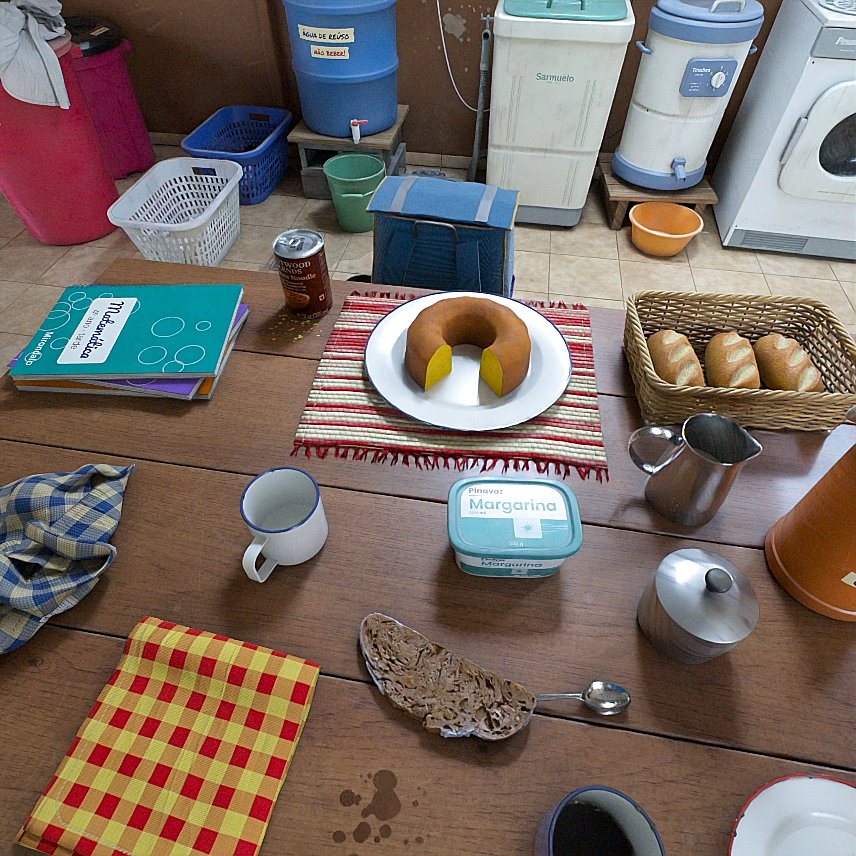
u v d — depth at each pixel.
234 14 2.560
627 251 2.411
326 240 2.457
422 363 0.731
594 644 0.545
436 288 1.126
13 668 0.527
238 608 0.567
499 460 0.693
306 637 0.548
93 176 2.305
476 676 0.509
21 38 1.905
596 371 0.800
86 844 0.431
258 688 0.498
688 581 0.499
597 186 2.804
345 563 0.600
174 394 0.735
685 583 0.498
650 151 2.301
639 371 0.734
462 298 0.795
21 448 0.702
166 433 0.719
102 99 2.564
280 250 0.799
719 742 0.490
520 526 0.558
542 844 0.401
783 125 2.022
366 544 0.615
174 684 0.508
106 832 0.437
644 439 0.717
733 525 0.634
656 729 0.496
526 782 0.469
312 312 0.864
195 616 0.561
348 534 0.623
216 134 2.710
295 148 2.956
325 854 0.436
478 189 1.080
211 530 0.626
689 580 0.499
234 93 2.827
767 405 0.678
